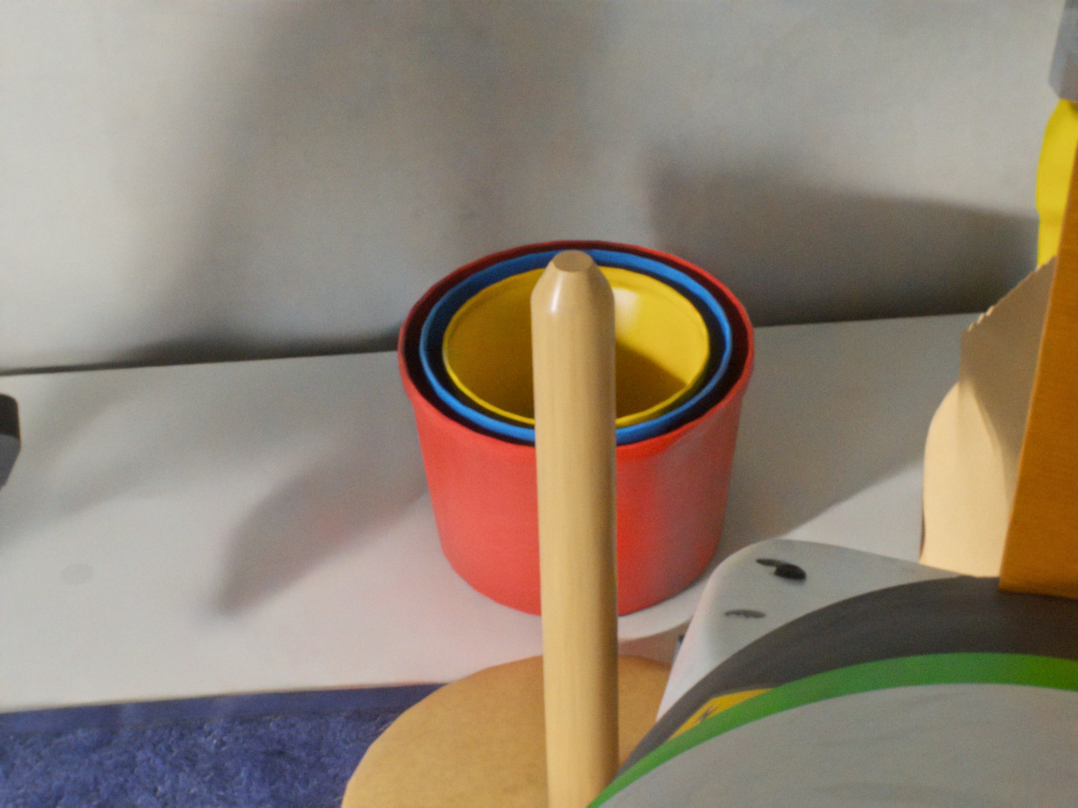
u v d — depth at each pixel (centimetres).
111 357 81.9
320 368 79.8
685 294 71.6
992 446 51.8
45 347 81.5
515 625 70.4
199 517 74.4
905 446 76.0
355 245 79.9
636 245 72.8
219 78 75.9
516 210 79.5
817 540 72.8
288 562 72.7
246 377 79.5
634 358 73.1
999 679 21.8
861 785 18.6
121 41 74.9
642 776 22.2
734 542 72.8
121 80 75.7
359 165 78.1
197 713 67.5
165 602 71.6
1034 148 79.4
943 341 79.9
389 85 76.4
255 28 74.9
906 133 78.7
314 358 80.2
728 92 77.4
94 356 81.8
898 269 81.9
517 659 69.4
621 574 69.3
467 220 79.6
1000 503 52.8
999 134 79.0
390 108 76.9
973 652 23.9
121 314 80.9
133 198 78.2
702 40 76.2
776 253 81.2
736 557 38.3
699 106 77.6
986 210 80.7
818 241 81.0
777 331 80.6
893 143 78.9
